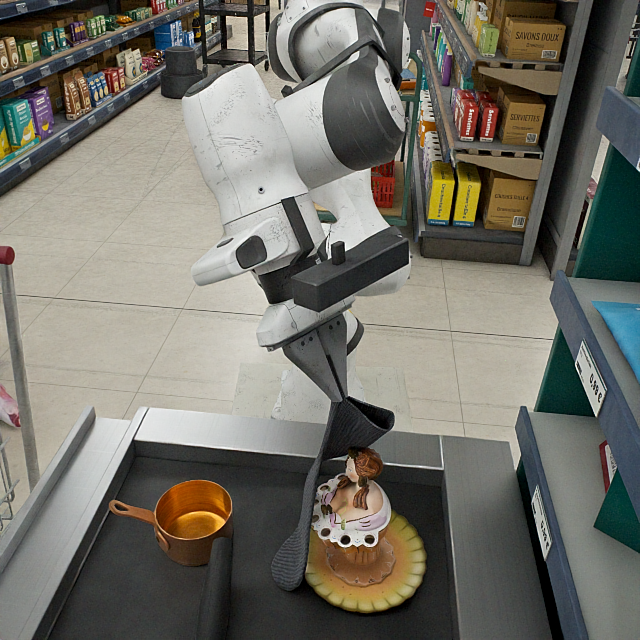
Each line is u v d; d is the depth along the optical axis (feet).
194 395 7.671
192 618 2.258
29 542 2.498
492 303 9.791
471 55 9.300
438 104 12.427
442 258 10.994
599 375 1.737
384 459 2.818
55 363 8.107
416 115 9.886
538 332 9.139
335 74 1.955
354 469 2.245
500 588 2.290
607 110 1.861
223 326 8.974
